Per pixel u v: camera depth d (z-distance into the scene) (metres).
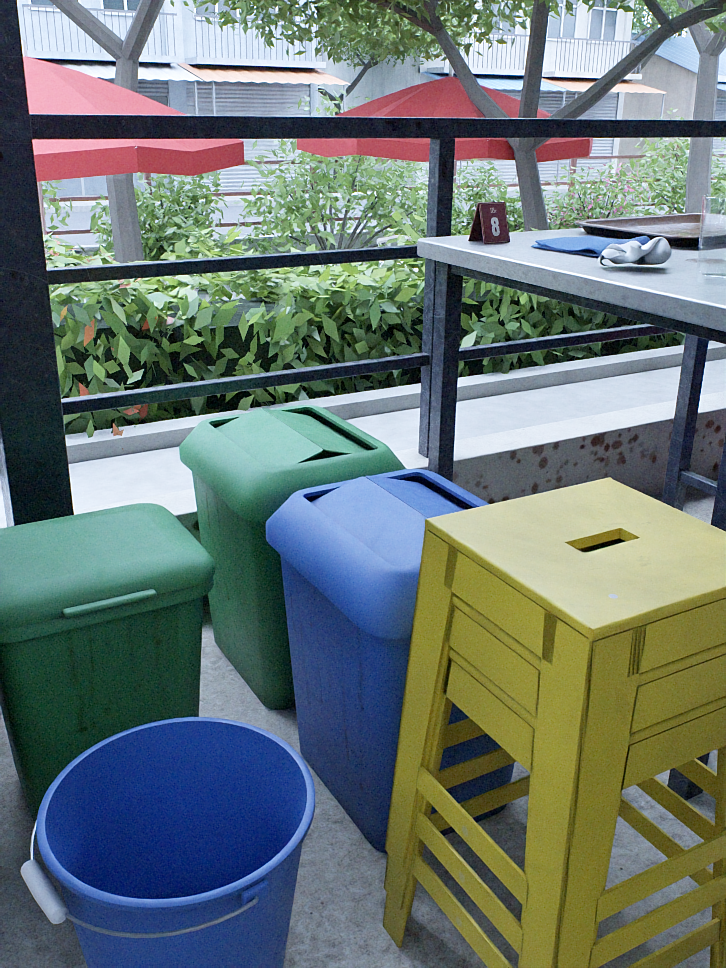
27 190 1.402
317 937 1.176
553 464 2.319
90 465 2.725
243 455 1.513
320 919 1.202
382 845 1.302
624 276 1.364
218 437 1.595
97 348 2.827
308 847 1.319
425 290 2.051
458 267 1.703
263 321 2.982
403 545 1.212
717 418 2.571
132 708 1.303
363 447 1.699
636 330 2.373
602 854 0.859
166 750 1.160
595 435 2.358
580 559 0.887
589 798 0.826
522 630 0.852
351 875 1.272
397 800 1.103
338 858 1.300
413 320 3.503
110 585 1.206
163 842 1.187
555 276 1.424
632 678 0.809
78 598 1.185
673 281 1.328
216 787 1.178
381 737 1.218
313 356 3.248
